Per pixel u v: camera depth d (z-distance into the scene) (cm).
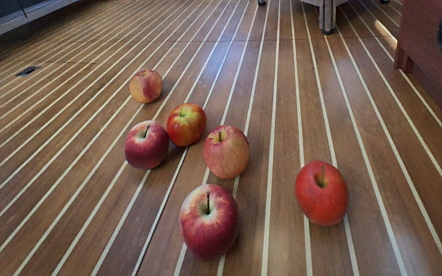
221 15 103.4
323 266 23.8
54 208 31.8
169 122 40.3
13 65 76.4
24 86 63.5
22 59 80.2
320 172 28.7
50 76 67.7
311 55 65.8
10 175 37.2
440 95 42.2
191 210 25.5
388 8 90.7
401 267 22.8
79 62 74.5
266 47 73.0
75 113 51.4
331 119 43.6
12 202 32.8
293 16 93.9
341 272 23.1
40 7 100.4
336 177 27.9
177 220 29.6
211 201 26.6
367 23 80.6
